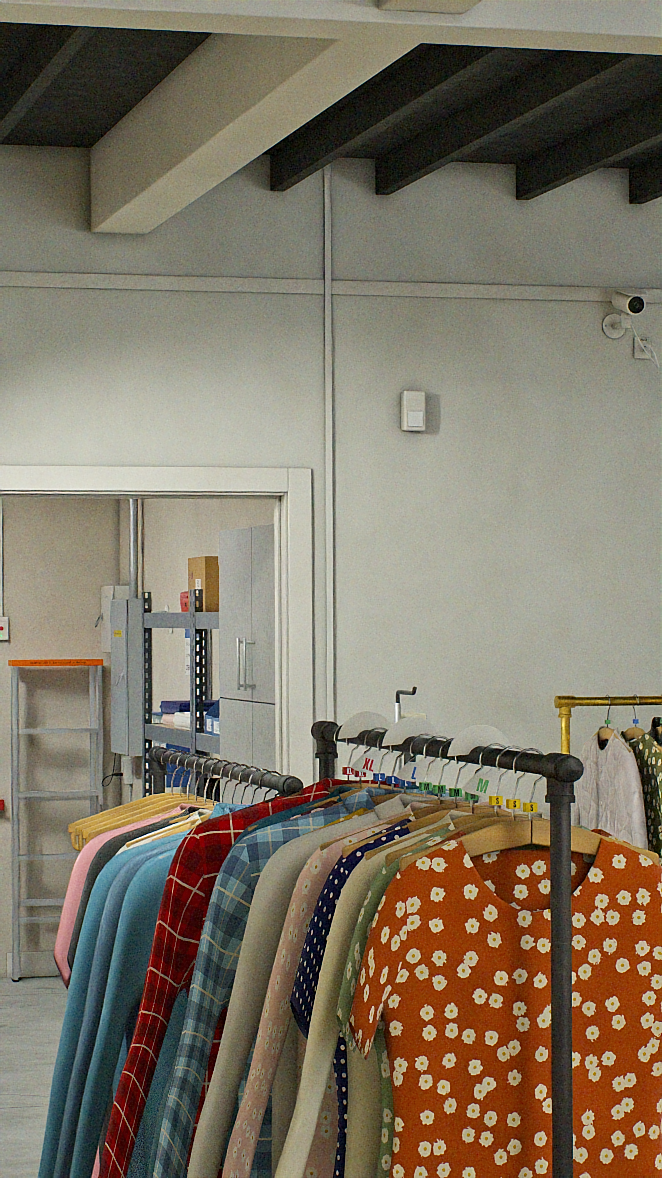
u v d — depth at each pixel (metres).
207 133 6.061
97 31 5.997
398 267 7.706
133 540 12.868
